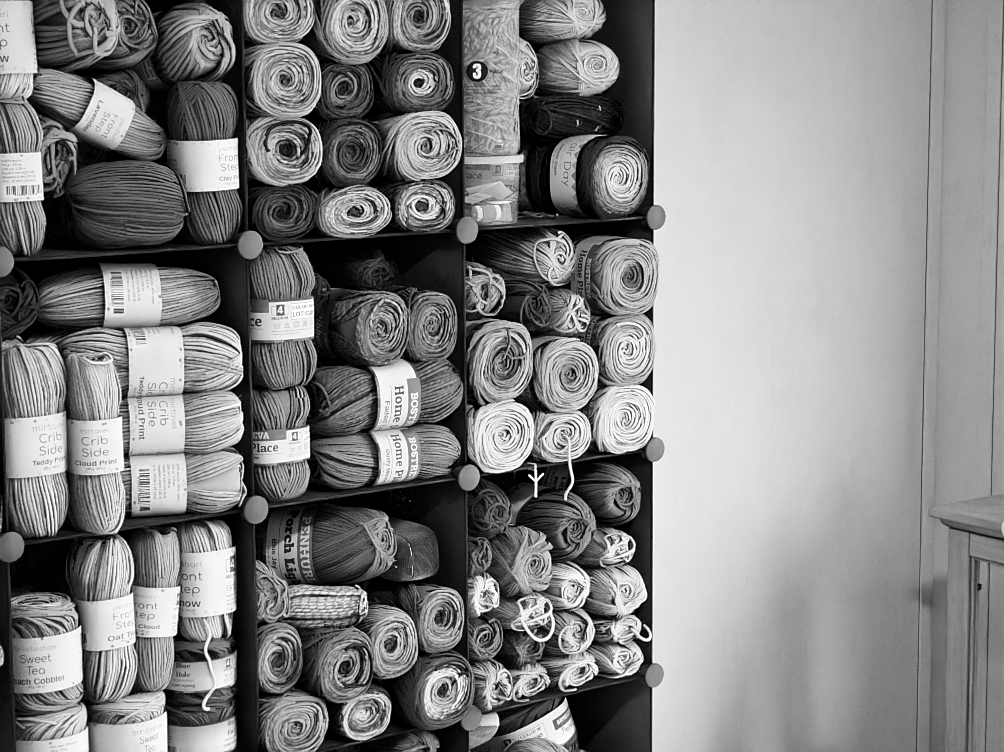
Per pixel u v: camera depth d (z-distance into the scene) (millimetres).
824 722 3781
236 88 2549
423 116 2673
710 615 3592
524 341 2809
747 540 3624
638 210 2951
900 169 3747
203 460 2558
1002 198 3706
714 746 3629
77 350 2497
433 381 2736
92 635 2511
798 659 3726
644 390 2941
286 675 2674
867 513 3789
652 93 2907
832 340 3693
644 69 2917
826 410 3702
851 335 3719
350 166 2636
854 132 3671
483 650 2844
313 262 2805
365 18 2619
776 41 3543
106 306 2518
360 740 2731
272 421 2612
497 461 2805
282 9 2559
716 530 3579
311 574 2732
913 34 3730
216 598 2601
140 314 2537
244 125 2542
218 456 2568
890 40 3698
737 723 3655
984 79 3714
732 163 3514
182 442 2545
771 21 3531
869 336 3745
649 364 2936
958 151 3771
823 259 3660
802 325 3647
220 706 2624
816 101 3611
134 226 2466
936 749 3934
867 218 3712
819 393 3688
